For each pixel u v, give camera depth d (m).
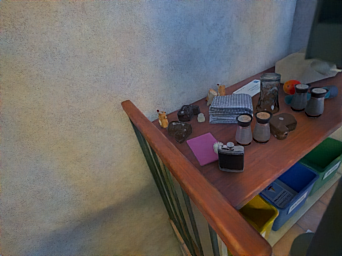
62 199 0.755
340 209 0.109
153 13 0.657
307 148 0.519
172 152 0.393
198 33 0.787
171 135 0.691
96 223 0.902
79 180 0.761
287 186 1.131
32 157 0.633
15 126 0.574
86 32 0.574
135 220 1.048
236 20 0.869
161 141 0.436
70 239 0.857
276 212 0.813
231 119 0.685
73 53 0.577
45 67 0.554
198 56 0.834
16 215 0.684
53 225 0.781
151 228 1.160
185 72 0.831
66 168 0.712
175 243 1.400
